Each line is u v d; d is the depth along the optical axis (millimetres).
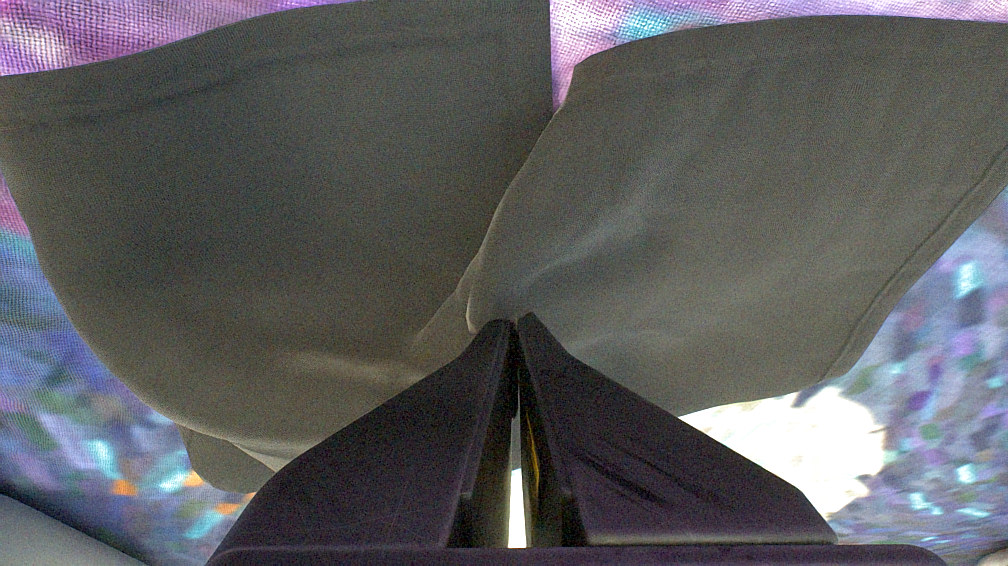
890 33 116
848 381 220
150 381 126
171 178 112
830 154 133
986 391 238
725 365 189
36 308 148
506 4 104
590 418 84
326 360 140
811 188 138
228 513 246
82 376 170
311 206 128
